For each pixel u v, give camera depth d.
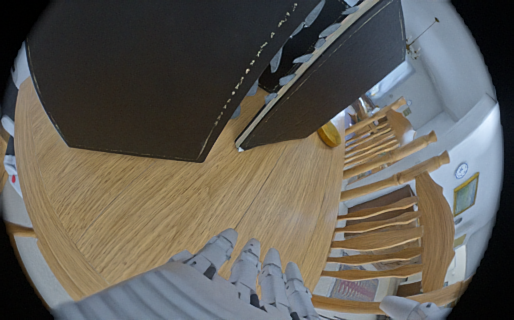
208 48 0.081
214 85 0.110
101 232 0.116
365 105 3.146
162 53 0.075
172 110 0.126
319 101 0.225
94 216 0.119
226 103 0.130
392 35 0.095
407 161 1.107
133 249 0.132
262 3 0.056
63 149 0.115
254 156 0.292
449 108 1.750
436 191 0.209
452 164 0.580
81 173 0.127
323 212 0.319
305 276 0.223
